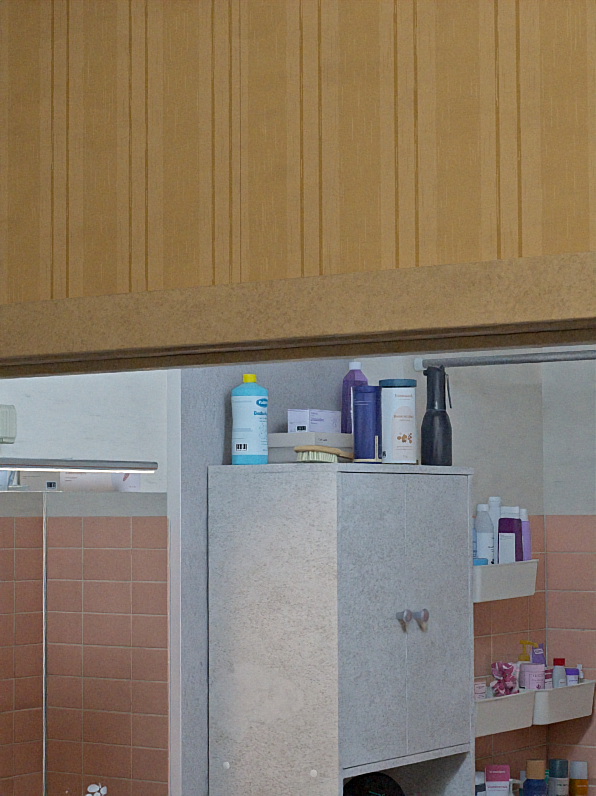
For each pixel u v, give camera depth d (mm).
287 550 4059
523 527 4796
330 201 1794
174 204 1901
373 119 1771
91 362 1991
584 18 1651
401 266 1746
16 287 2019
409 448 4263
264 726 4073
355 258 1775
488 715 4582
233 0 1870
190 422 4157
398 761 4157
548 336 1688
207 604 4184
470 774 4415
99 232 1956
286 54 1831
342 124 1790
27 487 3638
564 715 4890
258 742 4081
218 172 1871
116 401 4006
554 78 1665
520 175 1680
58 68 1998
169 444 4134
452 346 1743
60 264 1985
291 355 1846
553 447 5187
